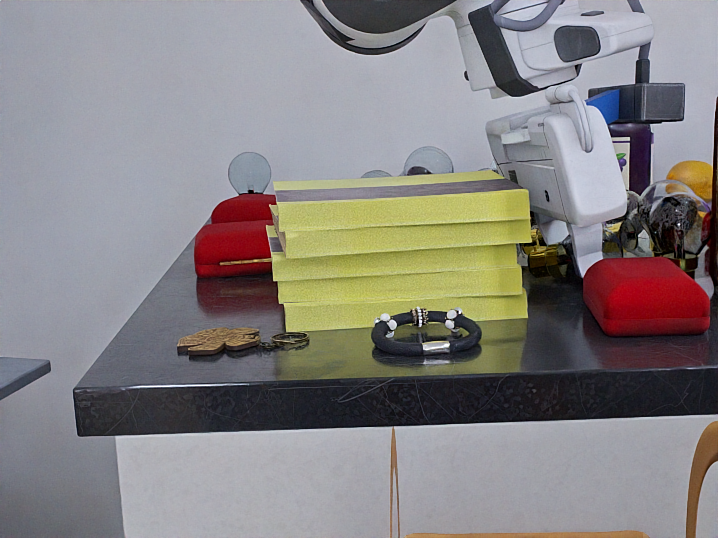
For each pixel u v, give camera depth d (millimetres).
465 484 605
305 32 1134
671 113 706
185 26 1133
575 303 732
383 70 1143
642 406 594
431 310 694
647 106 704
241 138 1160
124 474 604
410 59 1140
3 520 1263
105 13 1130
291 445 600
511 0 707
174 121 1156
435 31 1134
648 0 1126
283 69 1143
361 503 608
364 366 612
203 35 1135
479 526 611
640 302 641
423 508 609
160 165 1167
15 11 1130
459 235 679
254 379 597
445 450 601
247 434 599
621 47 682
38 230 1184
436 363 613
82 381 605
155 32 1135
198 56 1140
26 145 1162
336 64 1142
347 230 666
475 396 593
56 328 1209
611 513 609
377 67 1142
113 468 1247
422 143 1161
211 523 611
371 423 597
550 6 695
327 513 609
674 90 704
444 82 1146
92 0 1127
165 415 596
